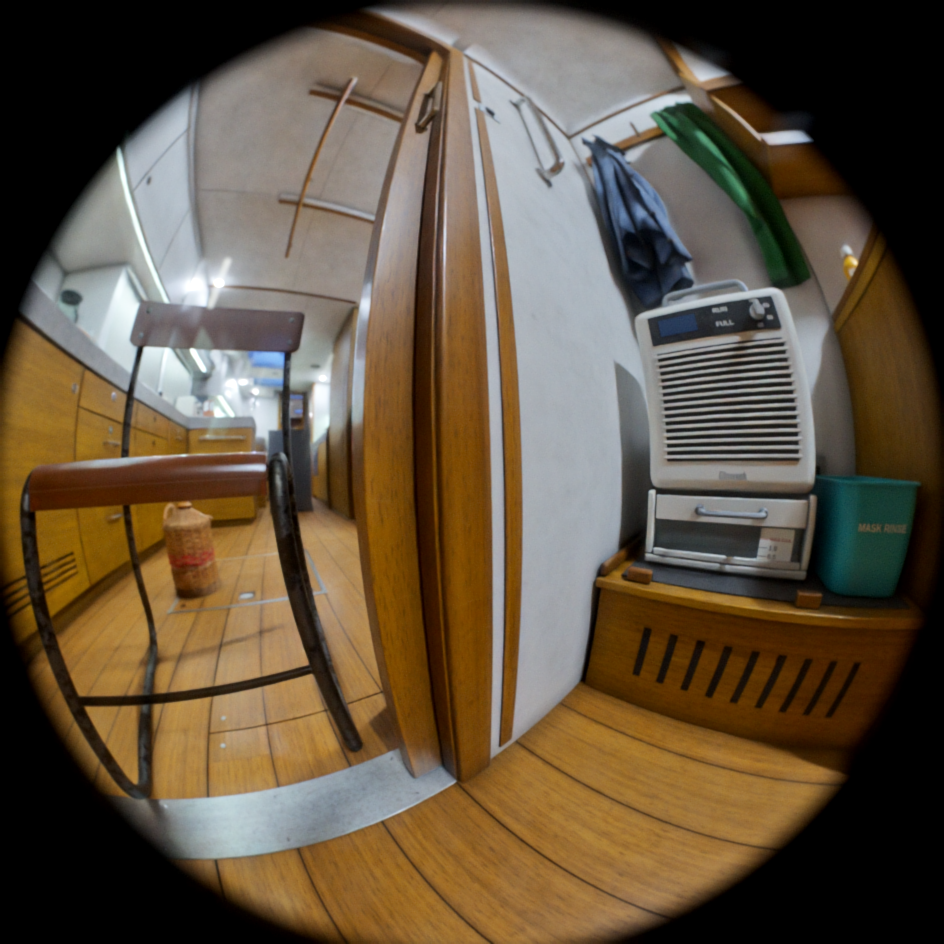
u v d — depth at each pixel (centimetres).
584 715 33.5
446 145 18.9
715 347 29.2
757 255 29.8
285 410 57.4
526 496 28.6
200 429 156.9
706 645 25.5
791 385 20.3
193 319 37.2
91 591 31.1
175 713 19.2
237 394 356.8
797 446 20.7
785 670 14.8
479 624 23.4
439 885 7.4
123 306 46.6
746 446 27.5
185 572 60.0
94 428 38.2
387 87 31.9
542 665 32.8
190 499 17.5
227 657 40.3
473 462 22.5
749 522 27.5
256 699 31.7
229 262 113.0
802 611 15.0
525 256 29.2
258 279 144.5
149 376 93.5
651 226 39.5
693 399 33.8
